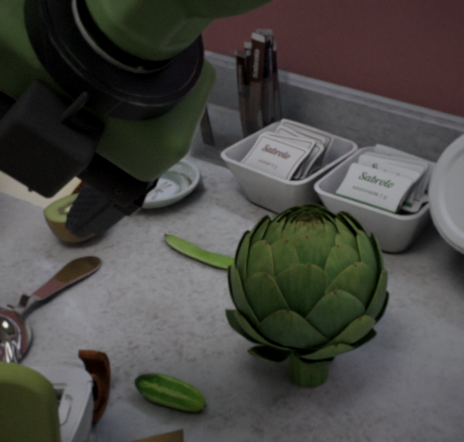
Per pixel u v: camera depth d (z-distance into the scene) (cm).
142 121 29.9
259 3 24.5
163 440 48.5
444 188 62.3
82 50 27.6
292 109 92.6
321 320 50.1
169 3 25.7
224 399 57.7
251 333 52.6
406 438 53.8
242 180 78.0
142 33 27.0
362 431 54.5
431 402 56.4
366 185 71.0
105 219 36.5
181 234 76.6
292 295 50.1
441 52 78.7
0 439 41.1
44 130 28.3
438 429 54.3
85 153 29.0
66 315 66.9
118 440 55.0
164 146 30.5
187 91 30.0
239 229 76.8
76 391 48.2
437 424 54.7
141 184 32.9
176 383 56.5
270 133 79.4
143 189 32.9
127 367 61.1
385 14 81.0
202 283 69.7
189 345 62.9
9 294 69.9
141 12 26.2
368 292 51.2
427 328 63.2
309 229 51.6
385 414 55.7
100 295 69.0
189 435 55.0
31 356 62.8
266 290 50.5
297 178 75.3
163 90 29.2
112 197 33.9
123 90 28.1
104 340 64.0
